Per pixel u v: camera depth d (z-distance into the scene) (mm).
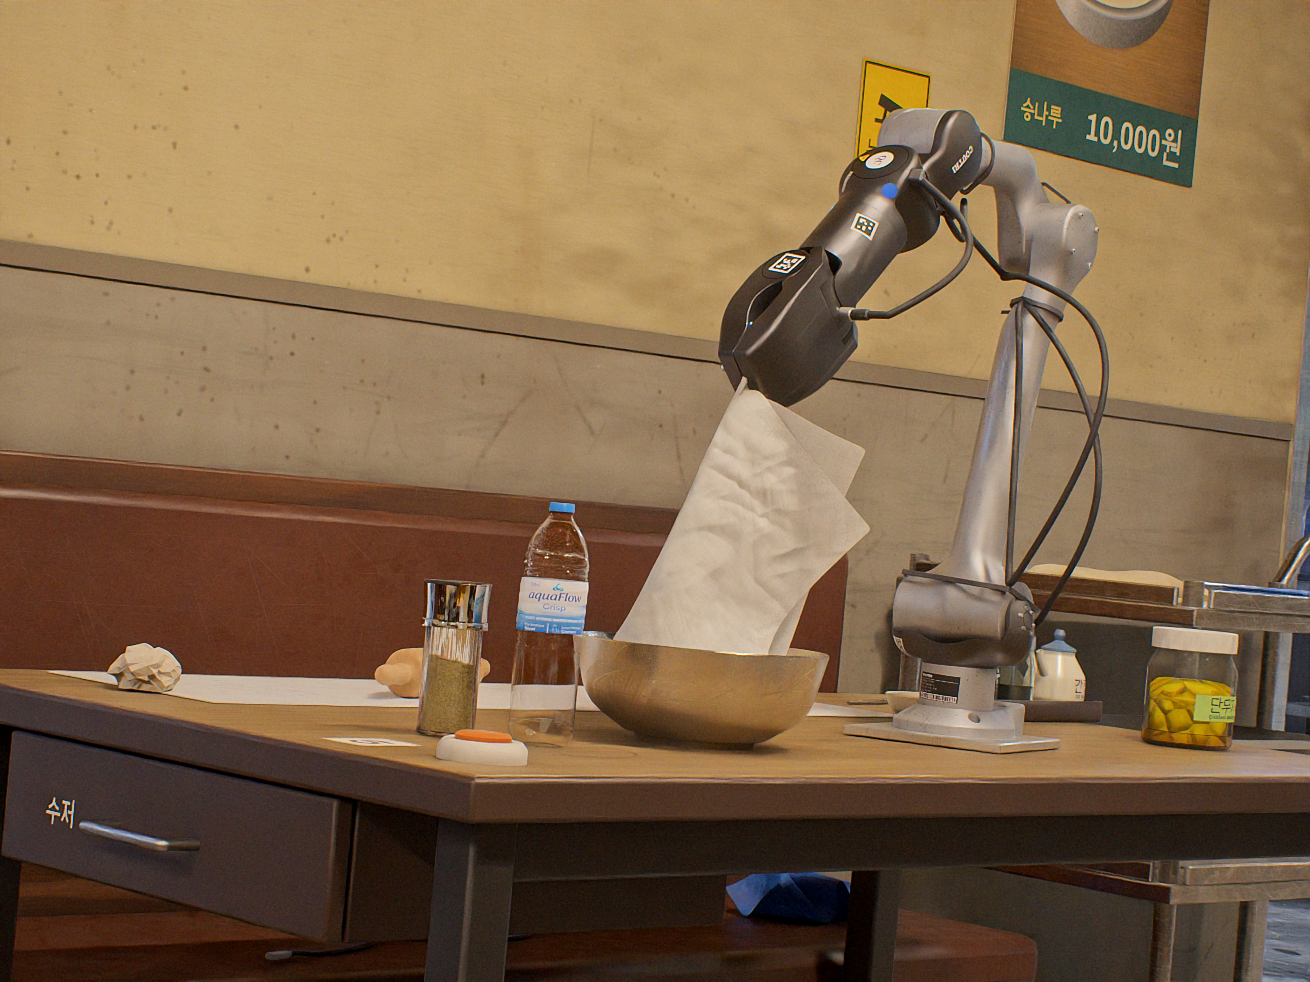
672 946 3109
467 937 1986
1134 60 4155
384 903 2077
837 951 3212
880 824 2279
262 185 3157
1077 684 3067
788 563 2339
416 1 3284
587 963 2966
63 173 2989
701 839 2146
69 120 2990
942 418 3922
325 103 3207
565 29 3435
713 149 3609
